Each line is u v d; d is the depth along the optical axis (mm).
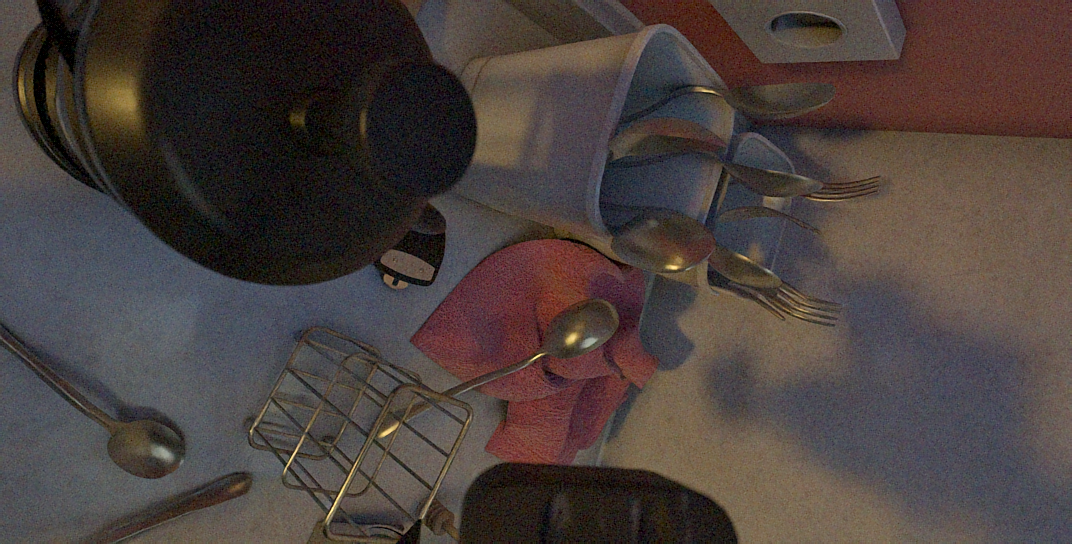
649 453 582
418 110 100
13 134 234
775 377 509
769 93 335
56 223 251
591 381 540
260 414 327
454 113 105
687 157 367
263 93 120
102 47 107
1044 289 396
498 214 433
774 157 420
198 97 113
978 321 418
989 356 411
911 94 398
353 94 96
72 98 133
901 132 470
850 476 459
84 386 272
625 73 272
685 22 384
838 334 480
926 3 291
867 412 457
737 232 468
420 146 102
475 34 381
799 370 497
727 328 546
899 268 457
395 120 97
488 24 387
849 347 473
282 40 120
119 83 107
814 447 480
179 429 307
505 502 89
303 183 130
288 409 349
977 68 340
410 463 429
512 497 90
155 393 294
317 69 126
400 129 98
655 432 581
